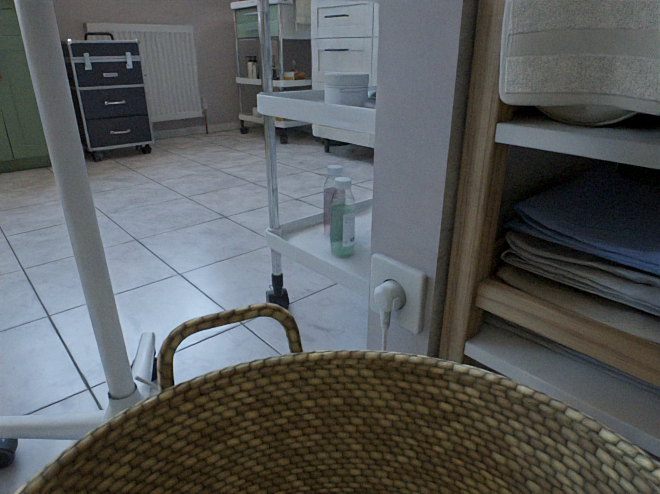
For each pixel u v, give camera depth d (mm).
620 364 398
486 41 402
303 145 2915
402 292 532
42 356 912
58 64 429
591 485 279
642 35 264
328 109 720
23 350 929
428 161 468
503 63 336
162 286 1187
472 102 429
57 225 1598
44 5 407
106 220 1644
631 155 343
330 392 356
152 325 1019
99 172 2291
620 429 406
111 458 278
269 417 351
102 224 1607
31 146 2289
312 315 1060
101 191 1983
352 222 878
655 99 266
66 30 2595
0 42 2074
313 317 1052
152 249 1406
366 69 2228
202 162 2483
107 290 530
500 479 332
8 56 2116
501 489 334
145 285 1194
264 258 1347
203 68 3213
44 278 1226
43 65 421
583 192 562
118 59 2395
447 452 351
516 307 463
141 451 297
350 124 693
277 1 2609
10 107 2179
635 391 439
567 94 303
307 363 343
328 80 789
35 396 805
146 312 1069
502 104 414
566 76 300
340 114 703
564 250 513
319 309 1084
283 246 932
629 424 400
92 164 2453
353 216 876
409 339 562
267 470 366
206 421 328
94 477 269
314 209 1756
